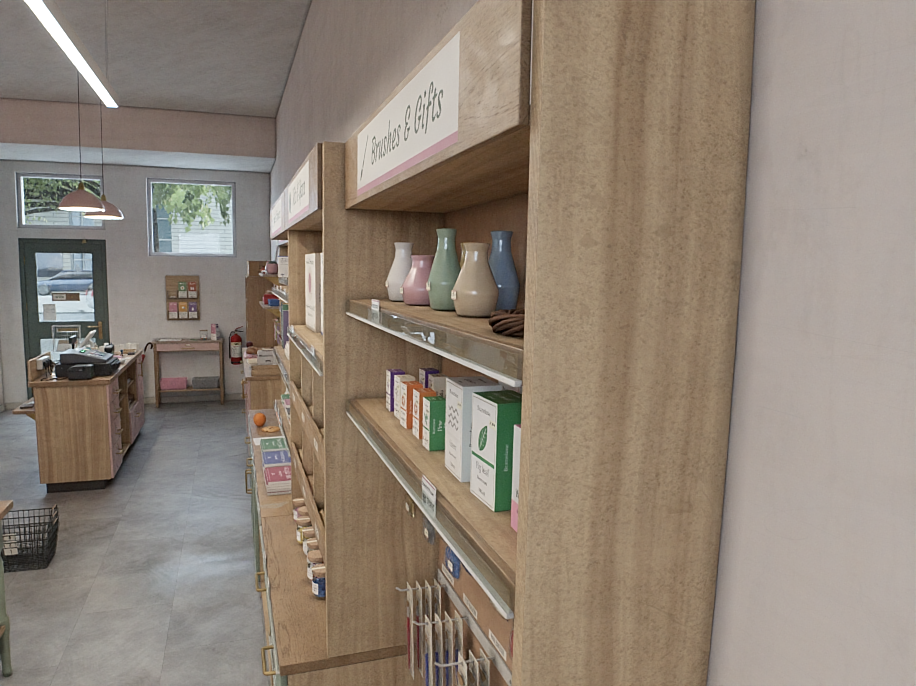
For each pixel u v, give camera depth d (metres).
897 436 0.497
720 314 0.649
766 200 0.619
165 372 8.325
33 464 5.685
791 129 0.588
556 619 0.629
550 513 0.611
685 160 0.613
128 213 7.950
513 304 1.084
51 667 2.809
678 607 0.680
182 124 6.922
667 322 0.629
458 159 0.778
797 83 0.579
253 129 7.171
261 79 5.733
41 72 5.488
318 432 1.686
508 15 0.588
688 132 0.610
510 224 1.179
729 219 0.639
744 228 0.648
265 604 3.249
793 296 0.592
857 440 0.531
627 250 0.603
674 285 0.626
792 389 0.595
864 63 0.514
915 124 0.476
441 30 1.556
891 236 0.498
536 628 0.622
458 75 0.719
